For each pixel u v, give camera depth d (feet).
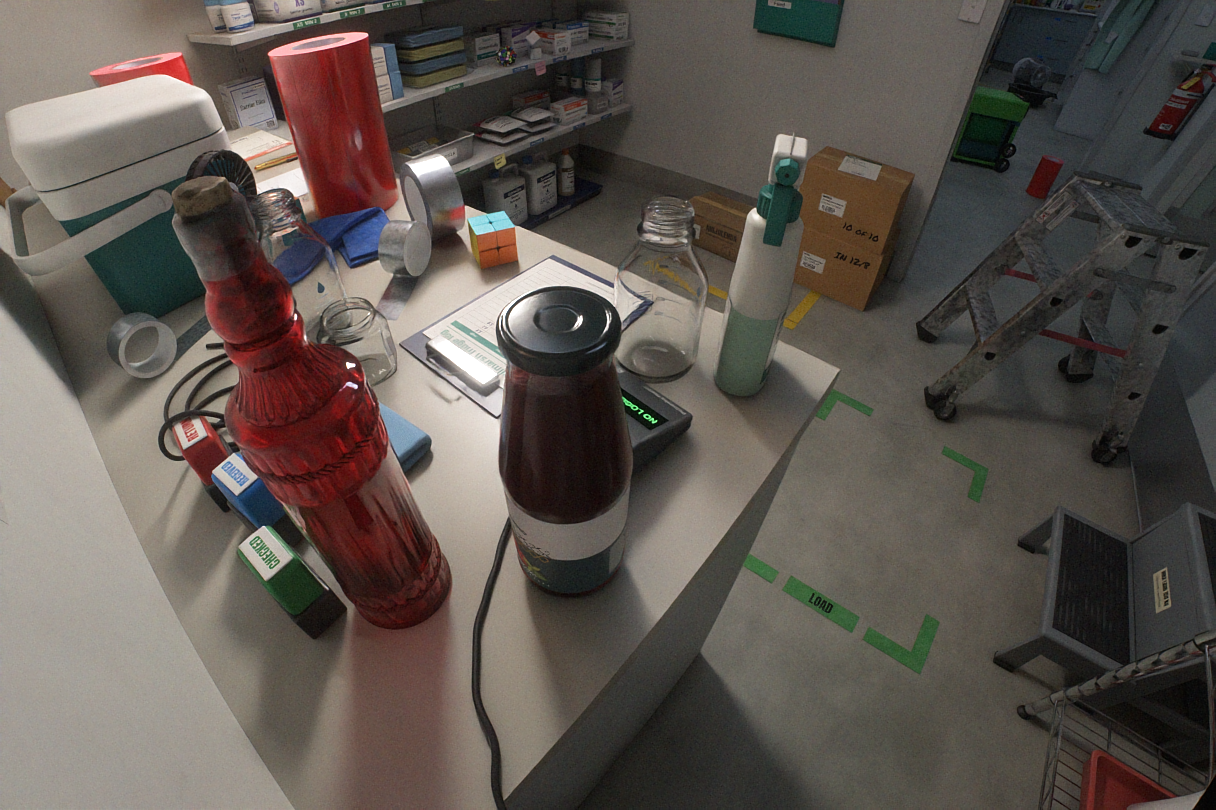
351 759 0.959
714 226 7.574
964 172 10.914
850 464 5.074
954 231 8.701
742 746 3.324
